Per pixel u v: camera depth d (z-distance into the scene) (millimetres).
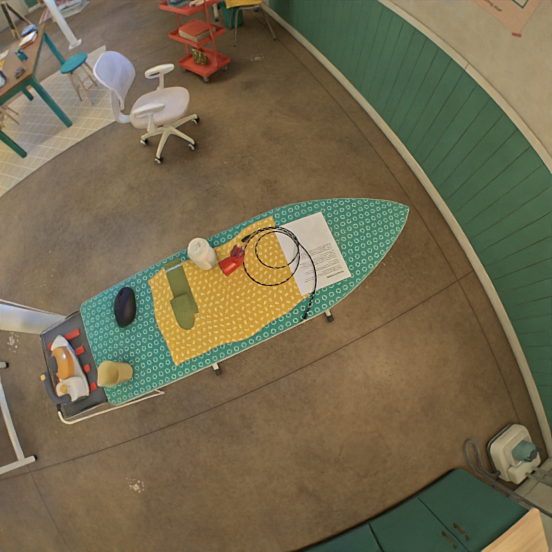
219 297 832
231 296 833
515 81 888
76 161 2002
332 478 1481
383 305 1746
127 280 840
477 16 835
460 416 1571
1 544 1121
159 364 780
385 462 1505
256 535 1369
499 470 1365
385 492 1453
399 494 1447
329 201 916
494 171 1291
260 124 2076
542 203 1077
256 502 1432
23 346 1608
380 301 1751
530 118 925
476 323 1724
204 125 2073
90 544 1256
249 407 1584
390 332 1705
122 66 1348
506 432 1454
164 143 1913
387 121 1964
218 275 848
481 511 951
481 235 1617
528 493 1300
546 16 566
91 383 768
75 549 1225
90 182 1944
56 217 1867
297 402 1597
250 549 1339
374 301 1751
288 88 2192
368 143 2050
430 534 995
